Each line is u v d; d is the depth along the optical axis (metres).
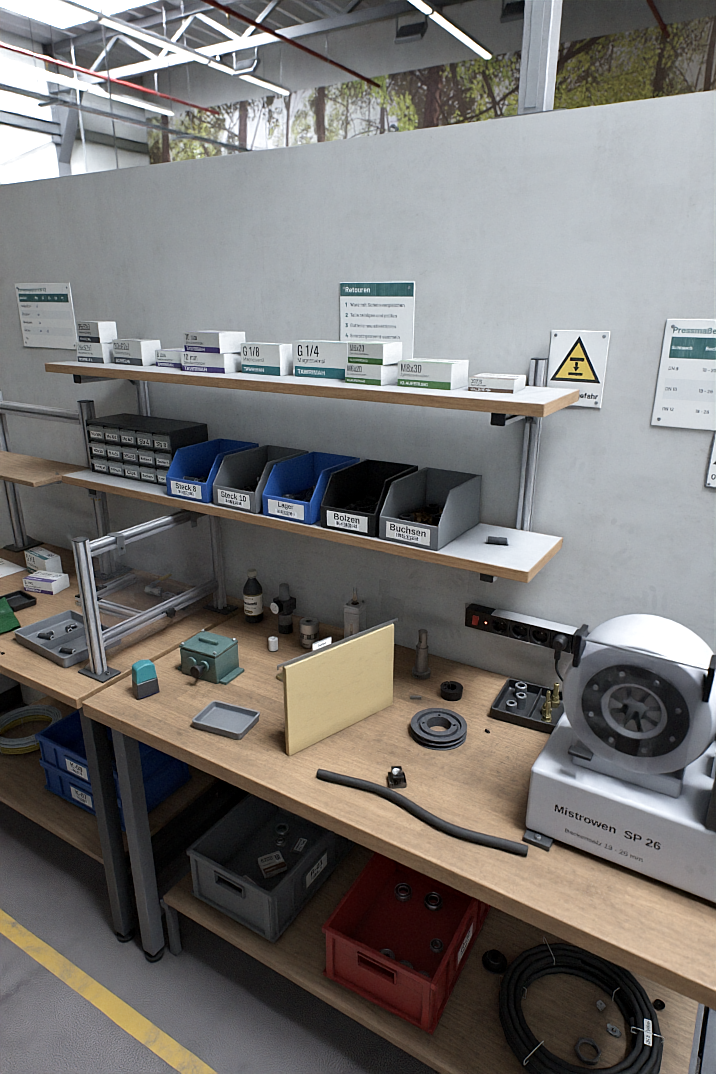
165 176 1.923
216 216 1.872
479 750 1.509
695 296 1.334
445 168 1.513
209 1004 1.884
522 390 1.452
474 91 8.010
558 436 1.555
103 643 1.789
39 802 2.290
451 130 1.483
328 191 1.676
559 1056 1.529
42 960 2.006
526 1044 1.508
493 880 1.174
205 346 1.751
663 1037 1.520
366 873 1.810
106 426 2.085
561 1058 1.525
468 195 1.504
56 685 1.756
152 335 2.128
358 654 1.546
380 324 1.703
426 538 1.499
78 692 1.725
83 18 8.284
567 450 1.553
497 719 1.620
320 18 8.462
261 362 1.717
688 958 1.036
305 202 1.718
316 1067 1.731
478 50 7.287
